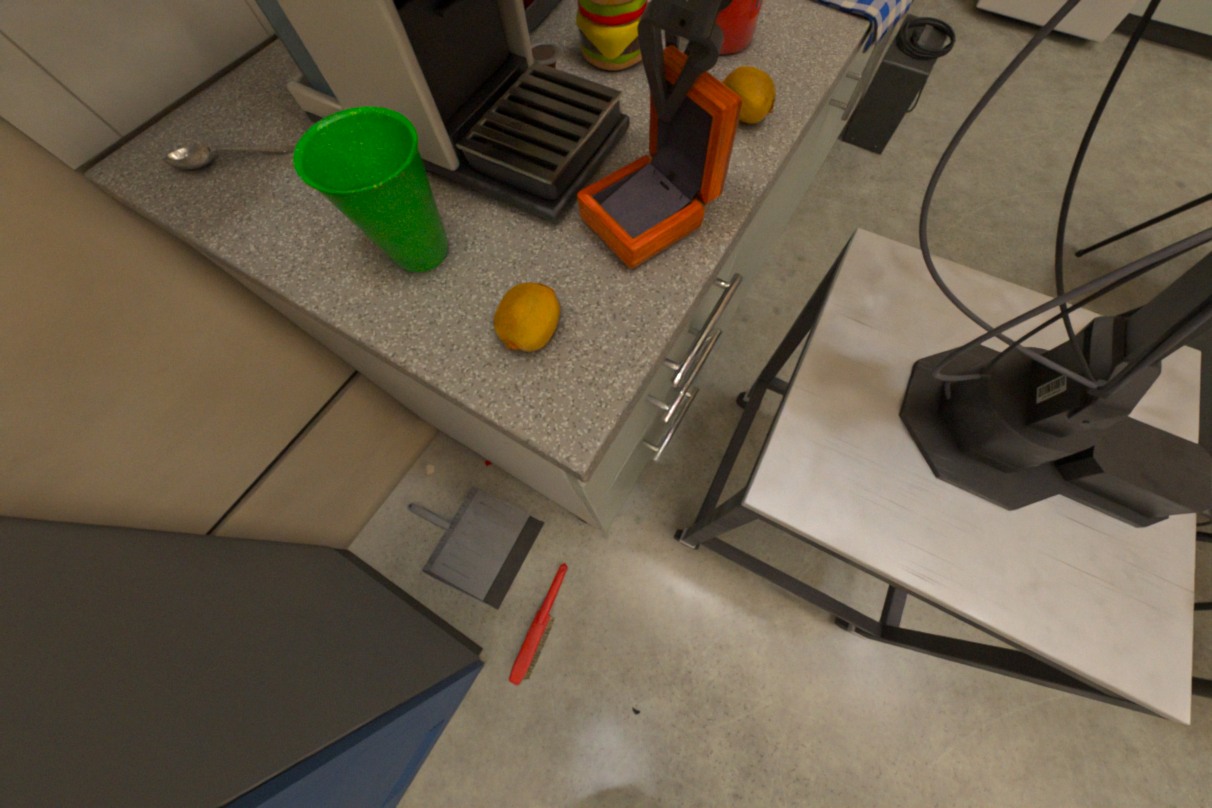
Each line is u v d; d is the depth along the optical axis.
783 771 0.972
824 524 0.493
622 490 0.911
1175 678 0.435
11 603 0.415
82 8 0.391
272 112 0.467
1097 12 1.818
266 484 0.828
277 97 0.476
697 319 0.663
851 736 0.996
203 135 0.454
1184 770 0.969
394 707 0.627
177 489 0.684
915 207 1.592
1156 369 0.354
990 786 0.960
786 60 0.496
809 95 0.473
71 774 0.316
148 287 0.533
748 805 0.950
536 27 0.521
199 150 0.436
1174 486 0.453
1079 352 0.354
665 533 1.166
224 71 0.500
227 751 0.406
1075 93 1.823
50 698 0.356
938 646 0.732
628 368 0.350
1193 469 0.460
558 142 0.382
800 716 1.010
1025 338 0.358
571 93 0.406
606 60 0.475
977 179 1.642
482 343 0.359
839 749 0.987
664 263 0.389
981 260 1.500
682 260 0.390
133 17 0.418
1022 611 0.459
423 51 0.338
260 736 0.443
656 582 1.120
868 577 1.122
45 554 0.499
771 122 0.457
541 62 0.453
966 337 0.583
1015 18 2.022
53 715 0.346
